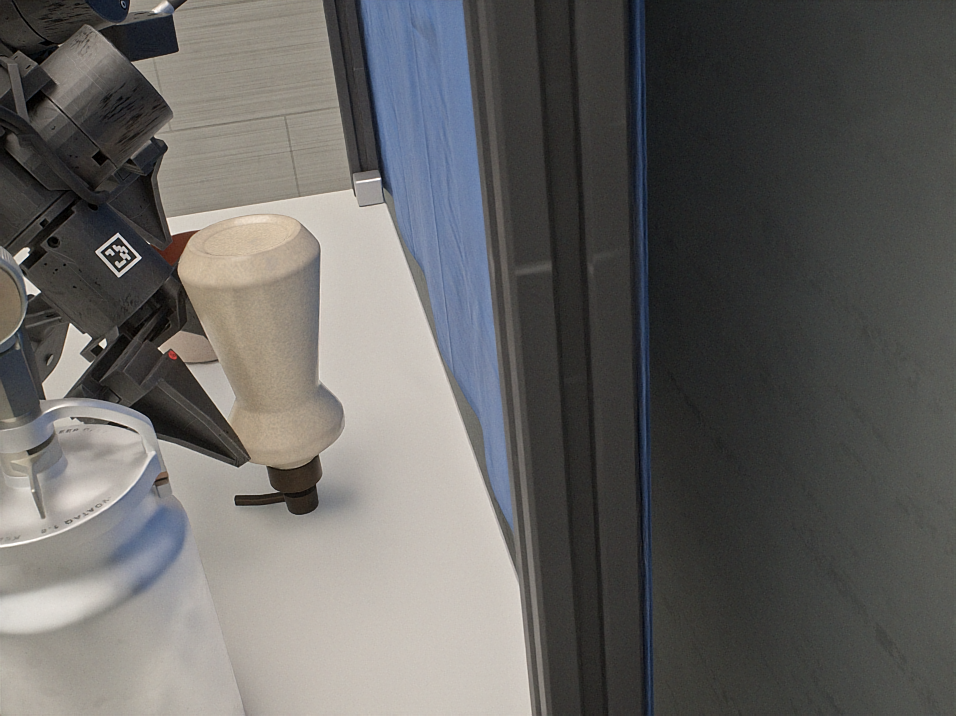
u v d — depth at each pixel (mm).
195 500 645
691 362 504
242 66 2285
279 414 570
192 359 793
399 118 859
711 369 478
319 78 2329
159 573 398
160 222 733
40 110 516
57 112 517
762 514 449
